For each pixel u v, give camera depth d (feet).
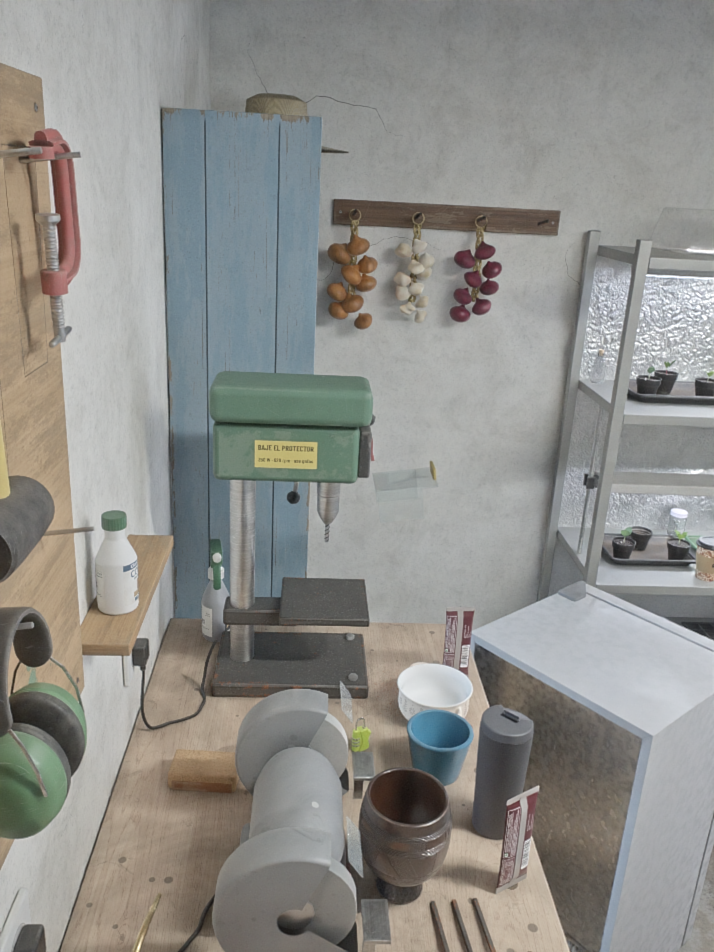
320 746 4.027
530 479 8.803
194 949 3.460
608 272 8.025
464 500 8.846
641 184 7.842
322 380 4.825
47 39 2.938
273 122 5.094
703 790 6.182
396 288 7.849
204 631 5.736
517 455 8.703
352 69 7.384
